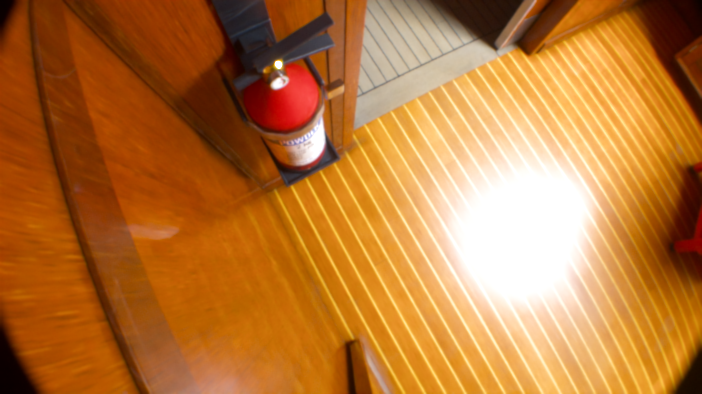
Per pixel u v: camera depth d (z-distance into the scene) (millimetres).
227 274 347
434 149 1195
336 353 751
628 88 1304
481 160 1193
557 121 1246
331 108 799
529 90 1272
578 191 1183
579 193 1181
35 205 134
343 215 1124
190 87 479
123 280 165
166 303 205
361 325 1045
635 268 1123
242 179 768
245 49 425
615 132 1249
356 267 1086
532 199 1167
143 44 365
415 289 1078
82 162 179
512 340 1051
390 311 1058
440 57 1285
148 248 219
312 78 490
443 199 1153
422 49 1291
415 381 1010
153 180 285
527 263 1113
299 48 416
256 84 447
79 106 203
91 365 120
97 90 254
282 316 473
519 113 1245
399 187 1156
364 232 1114
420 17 1328
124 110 293
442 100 1243
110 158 227
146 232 228
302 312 631
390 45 1289
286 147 553
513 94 1264
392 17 1321
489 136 1217
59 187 157
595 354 1046
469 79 1269
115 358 137
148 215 243
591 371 1032
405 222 1128
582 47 1338
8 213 115
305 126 499
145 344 154
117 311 147
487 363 1031
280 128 476
